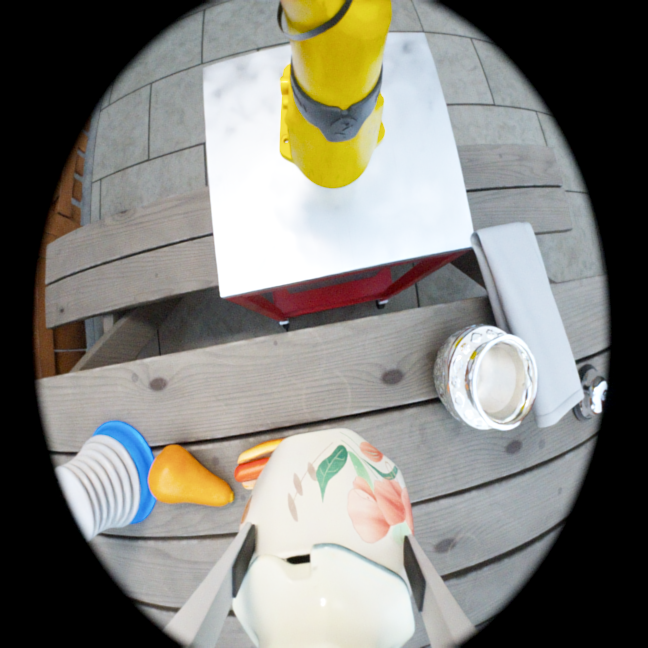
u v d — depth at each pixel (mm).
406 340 378
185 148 1151
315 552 112
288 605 108
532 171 699
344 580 109
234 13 1170
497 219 695
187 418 377
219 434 376
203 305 1132
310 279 424
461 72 1157
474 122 1149
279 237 421
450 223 421
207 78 429
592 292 379
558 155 1146
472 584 368
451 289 1130
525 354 269
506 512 371
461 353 296
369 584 110
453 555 370
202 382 378
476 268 823
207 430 376
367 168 424
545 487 372
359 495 136
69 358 966
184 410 377
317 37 209
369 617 106
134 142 1154
